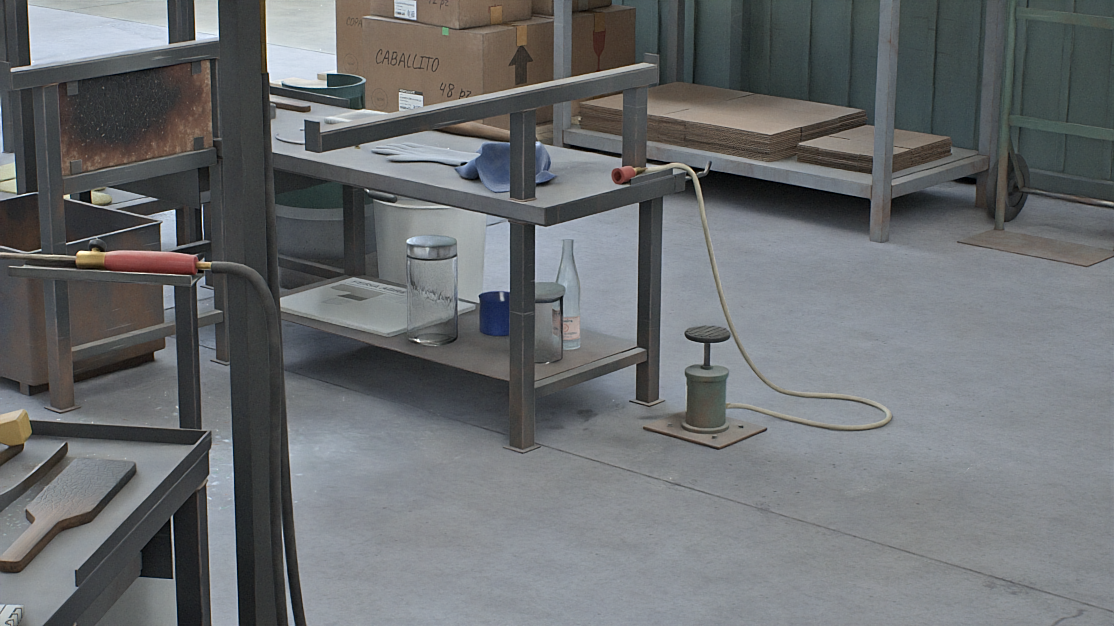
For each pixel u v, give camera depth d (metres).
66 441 3.157
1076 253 6.275
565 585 4.026
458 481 4.528
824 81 7.422
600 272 6.068
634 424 4.871
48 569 2.717
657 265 4.926
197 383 3.137
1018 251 6.292
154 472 3.040
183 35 5.749
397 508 4.383
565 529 4.284
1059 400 5.048
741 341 5.466
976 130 7.090
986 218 6.682
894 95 6.298
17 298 4.961
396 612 3.908
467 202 4.646
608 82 4.687
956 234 6.494
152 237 5.176
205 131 5.098
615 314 5.683
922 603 3.960
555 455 4.679
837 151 6.542
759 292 5.888
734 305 5.769
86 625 2.928
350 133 4.157
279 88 5.619
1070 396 5.076
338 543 4.209
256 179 3.134
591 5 7.419
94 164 4.881
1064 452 4.718
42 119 4.756
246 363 3.188
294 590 3.348
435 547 4.193
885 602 3.963
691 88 7.317
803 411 4.963
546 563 4.123
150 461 3.082
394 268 5.604
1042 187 6.929
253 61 3.090
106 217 5.306
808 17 7.400
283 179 5.376
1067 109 6.861
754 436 4.801
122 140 4.926
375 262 5.913
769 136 6.632
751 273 6.069
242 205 3.126
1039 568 4.116
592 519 4.334
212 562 4.117
